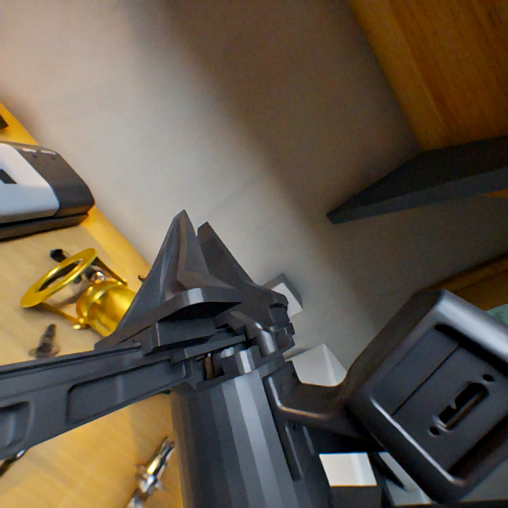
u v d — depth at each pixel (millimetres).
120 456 237
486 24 159
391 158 314
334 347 450
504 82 171
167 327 67
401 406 51
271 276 411
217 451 65
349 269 384
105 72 327
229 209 376
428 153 284
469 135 226
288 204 359
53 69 335
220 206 376
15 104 363
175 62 310
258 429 68
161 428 287
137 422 268
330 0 264
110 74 327
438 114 245
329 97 299
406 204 230
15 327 226
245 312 124
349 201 333
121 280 302
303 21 275
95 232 375
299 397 78
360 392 54
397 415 51
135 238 423
